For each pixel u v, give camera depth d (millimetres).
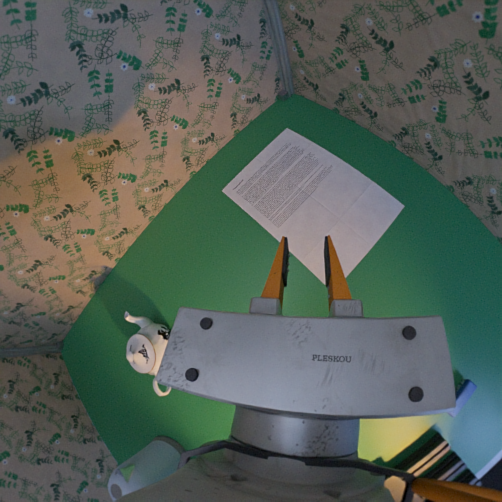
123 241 650
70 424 523
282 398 67
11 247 360
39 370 584
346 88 431
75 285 613
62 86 243
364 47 287
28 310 507
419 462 247
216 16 303
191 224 618
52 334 667
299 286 481
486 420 227
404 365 60
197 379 80
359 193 476
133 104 369
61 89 246
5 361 476
